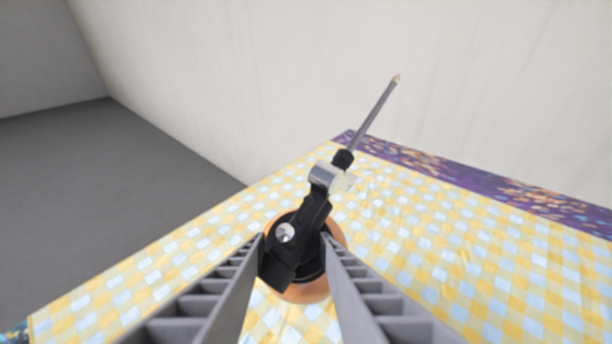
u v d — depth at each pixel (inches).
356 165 23.15
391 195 19.31
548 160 24.69
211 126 76.32
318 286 6.64
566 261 13.99
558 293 12.46
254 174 70.34
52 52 141.85
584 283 12.87
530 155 25.50
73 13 137.18
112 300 12.77
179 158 92.92
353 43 33.38
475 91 26.37
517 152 26.15
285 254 5.61
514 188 19.71
